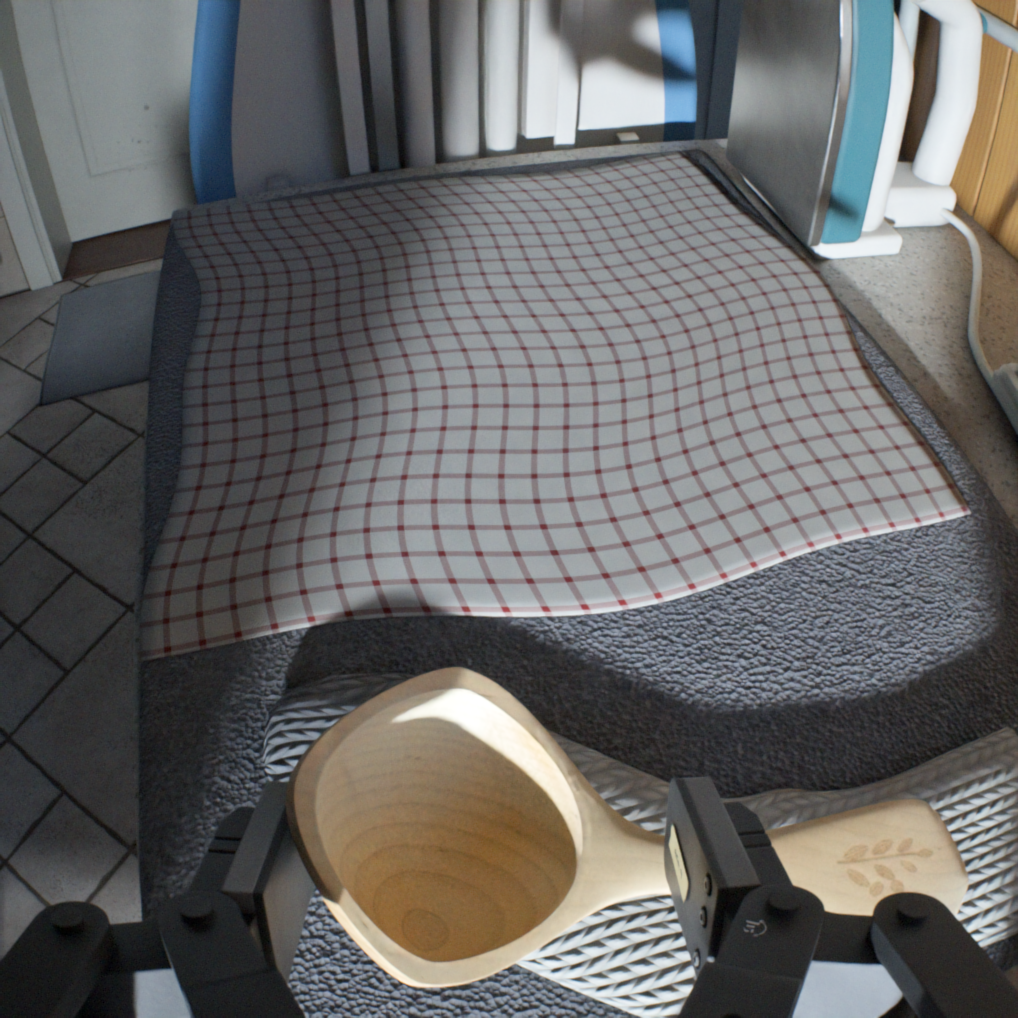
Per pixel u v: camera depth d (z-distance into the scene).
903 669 0.298
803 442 0.374
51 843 1.130
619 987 0.223
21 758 1.221
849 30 0.376
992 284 0.483
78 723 1.270
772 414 0.386
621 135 0.618
